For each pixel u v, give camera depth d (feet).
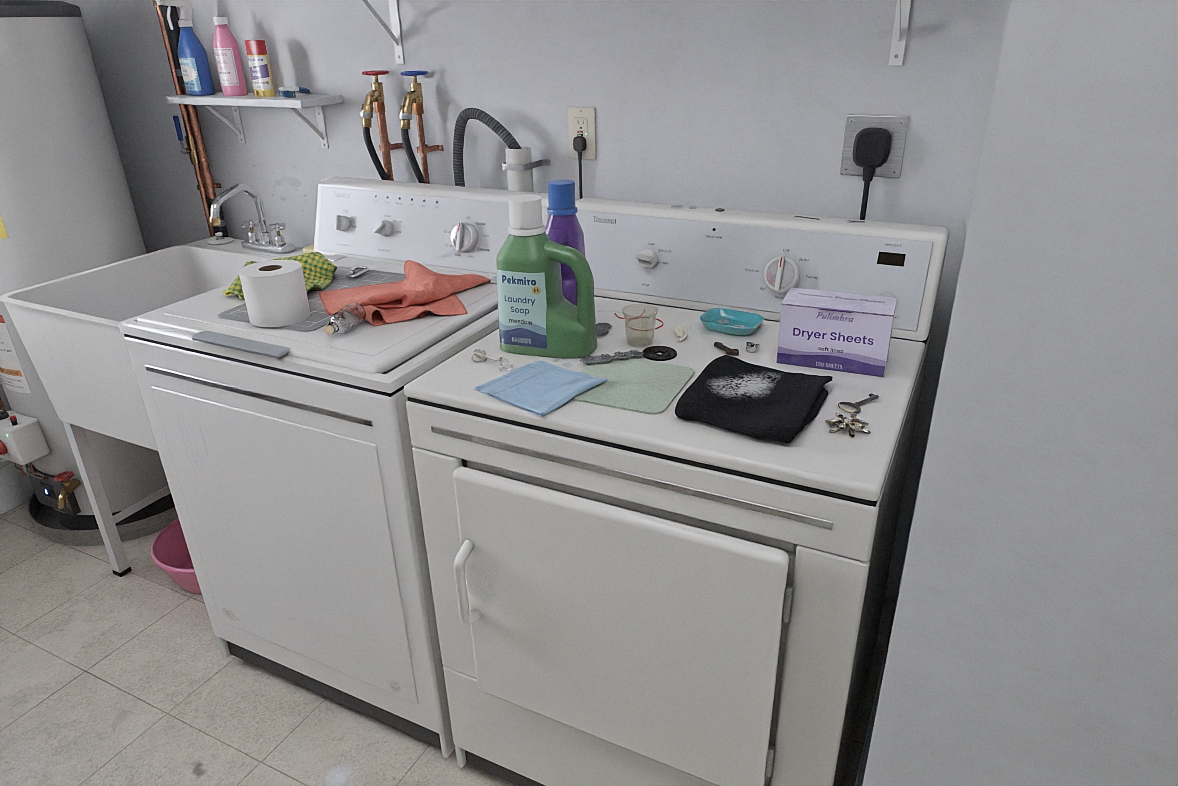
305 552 5.172
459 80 6.164
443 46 6.107
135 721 5.930
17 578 7.511
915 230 4.498
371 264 6.041
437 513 4.412
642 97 5.558
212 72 7.302
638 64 5.476
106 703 6.095
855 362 4.092
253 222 7.307
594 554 3.857
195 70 6.881
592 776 4.744
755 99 5.218
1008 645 3.033
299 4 6.557
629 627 3.952
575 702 4.386
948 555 2.995
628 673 4.093
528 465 3.946
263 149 7.402
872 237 4.566
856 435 3.522
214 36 6.692
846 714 3.896
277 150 7.327
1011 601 2.954
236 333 4.755
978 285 2.563
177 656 6.533
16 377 7.349
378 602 5.023
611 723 4.318
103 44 7.808
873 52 4.796
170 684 6.256
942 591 3.067
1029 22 2.225
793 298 4.177
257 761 5.584
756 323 4.758
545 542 3.979
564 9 5.557
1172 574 2.652
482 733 5.091
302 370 4.455
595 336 4.475
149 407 5.339
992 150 2.392
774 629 3.544
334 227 6.203
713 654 3.767
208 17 7.058
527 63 5.848
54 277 7.004
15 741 5.789
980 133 4.713
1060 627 2.908
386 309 5.040
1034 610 2.927
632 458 3.629
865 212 5.107
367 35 6.379
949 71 4.657
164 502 8.328
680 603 3.731
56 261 6.970
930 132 4.831
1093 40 2.176
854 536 3.267
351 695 5.796
